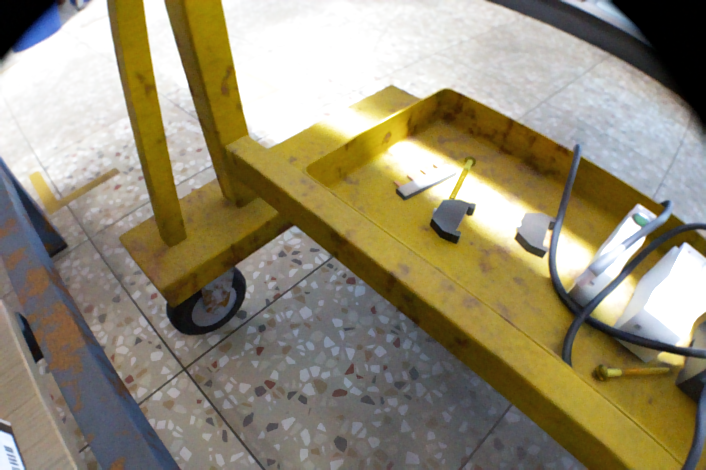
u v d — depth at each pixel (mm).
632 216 249
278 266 510
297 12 1007
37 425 206
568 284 302
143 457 212
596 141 669
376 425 397
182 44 227
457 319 205
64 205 586
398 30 927
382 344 447
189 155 643
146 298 485
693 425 236
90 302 483
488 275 308
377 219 342
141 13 189
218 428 397
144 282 499
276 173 270
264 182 274
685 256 231
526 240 314
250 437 392
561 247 324
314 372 429
